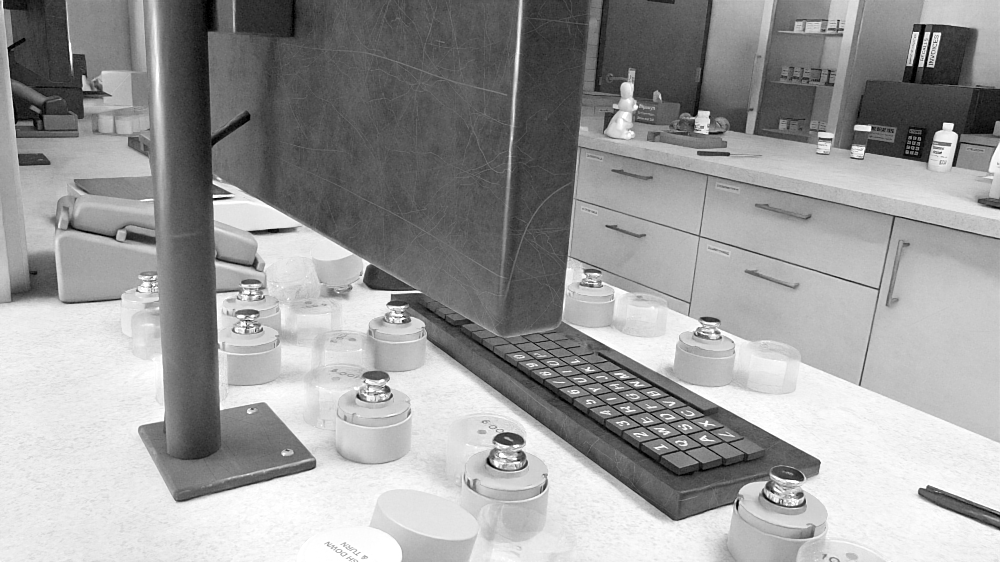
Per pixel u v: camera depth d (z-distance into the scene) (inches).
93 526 18.25
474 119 12.45
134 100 102.57
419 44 13.55
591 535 19.21
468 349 28.15
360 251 16.31
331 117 16.76
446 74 12.97
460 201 13.03
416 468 21.64
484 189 12.43
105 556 17.27
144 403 24.20
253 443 21.69
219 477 19.96
